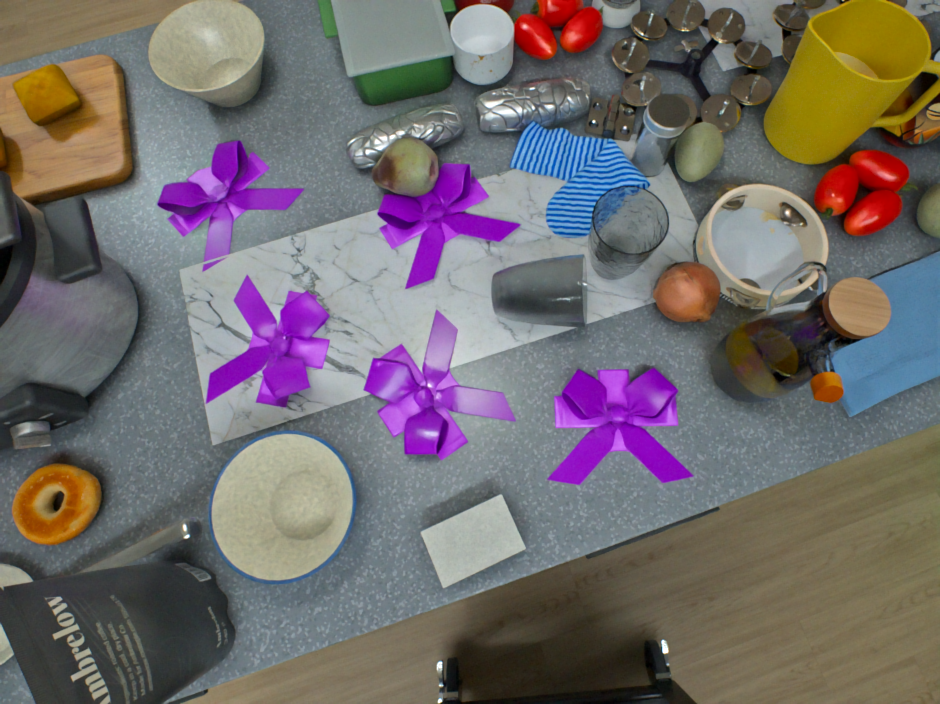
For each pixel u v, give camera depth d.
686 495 0.595
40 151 0.691
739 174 0.701
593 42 0.733
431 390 0.625
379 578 0.573
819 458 0.605
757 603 1.413
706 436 0.612
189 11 0.692
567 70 0.745
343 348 0.639
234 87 0.671
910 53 0.599
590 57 0.751
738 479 0.600
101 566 0.543
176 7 1.938
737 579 1.429
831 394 0.439
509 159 0.707
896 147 0.712
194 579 0.540
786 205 0.662
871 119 0.618
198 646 0.493
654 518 0.589
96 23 1.920
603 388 0.616
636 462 0.605
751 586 1.424
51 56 0.754
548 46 0.712
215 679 0.548
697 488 0.597
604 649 1.385
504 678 1.368
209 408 0.620
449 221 0.673
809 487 1.491
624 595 1.419
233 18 0.703
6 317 0.466
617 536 0.584
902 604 1.411
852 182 0.646
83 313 0.546
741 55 0.728
